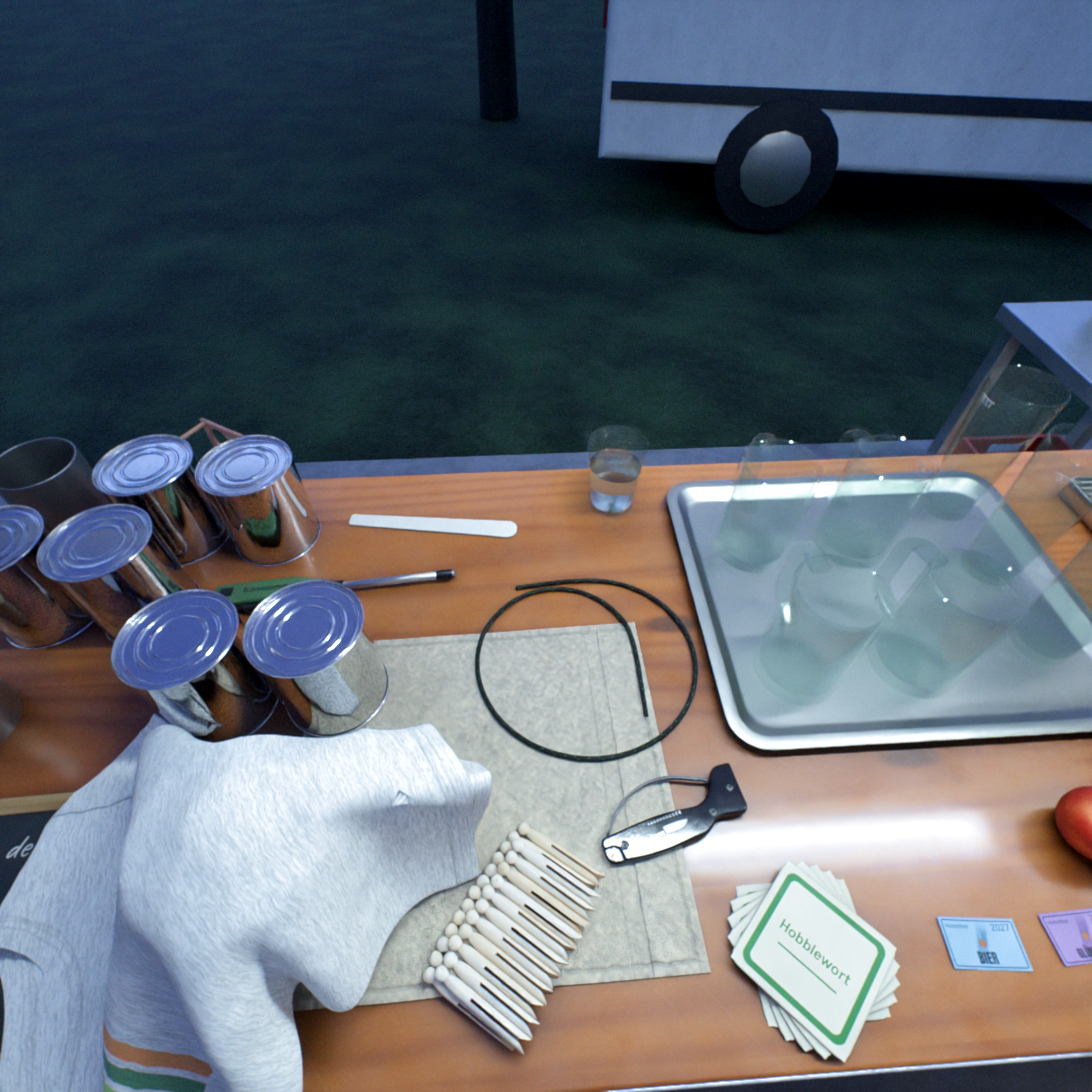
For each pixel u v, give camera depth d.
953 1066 0.434
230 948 0.348
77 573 0.575
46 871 0.494
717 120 3.281
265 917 0.354
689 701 0.610
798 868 0.507
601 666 0.640
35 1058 0.425
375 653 0.578
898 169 3.332
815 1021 0.441
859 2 2.856
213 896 0.351
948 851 0.525
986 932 0.486
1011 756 0.580
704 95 3.198
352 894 0.410
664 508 0.795
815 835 0.533
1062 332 1.412
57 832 0.511
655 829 0.524
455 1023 0.447
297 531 0.716
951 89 3.041
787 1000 0.449
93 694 0.619
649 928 0.485
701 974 0.467
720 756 0.579
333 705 0.547
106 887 0.496
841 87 3.099
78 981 0.455
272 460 0.682
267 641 0.523
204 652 0.520
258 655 0.515
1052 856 0.523
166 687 0.494
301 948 0.367
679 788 0.559
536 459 2.294
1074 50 2.869
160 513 0.668
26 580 0.597
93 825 0.519
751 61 3.075
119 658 0.515
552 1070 0.431
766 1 2.901
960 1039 0.442
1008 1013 0.452
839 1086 1.138
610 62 3.170
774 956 0.467
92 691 0.621
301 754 0.406
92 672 0.636
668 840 0.518
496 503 0.800
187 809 0.368
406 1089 0.424
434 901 0.497
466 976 0.448
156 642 0.526
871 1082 1.142
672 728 0.592
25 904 0.477
